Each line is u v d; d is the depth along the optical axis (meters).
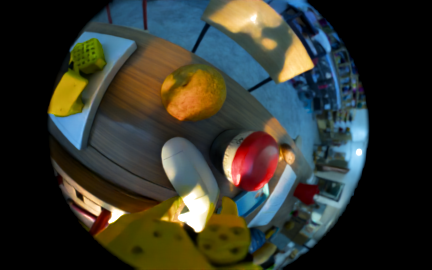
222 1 0.123
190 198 0.070
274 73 0.271
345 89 0.860
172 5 0.690
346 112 1.203
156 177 0.097
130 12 0.477
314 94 1.372
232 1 0.116
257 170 0.067
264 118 0.155
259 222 0.174
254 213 0.160
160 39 0.093
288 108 1.466
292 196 0.252
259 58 0.254
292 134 1.533
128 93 0.085
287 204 0.242
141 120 0.092
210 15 0.176
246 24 0.170
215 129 0.122
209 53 0.908
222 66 0.961
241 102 0.136
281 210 0.226
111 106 0.078
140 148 0.091
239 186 0.069
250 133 0.079
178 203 0.080
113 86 0.077
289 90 1.527
